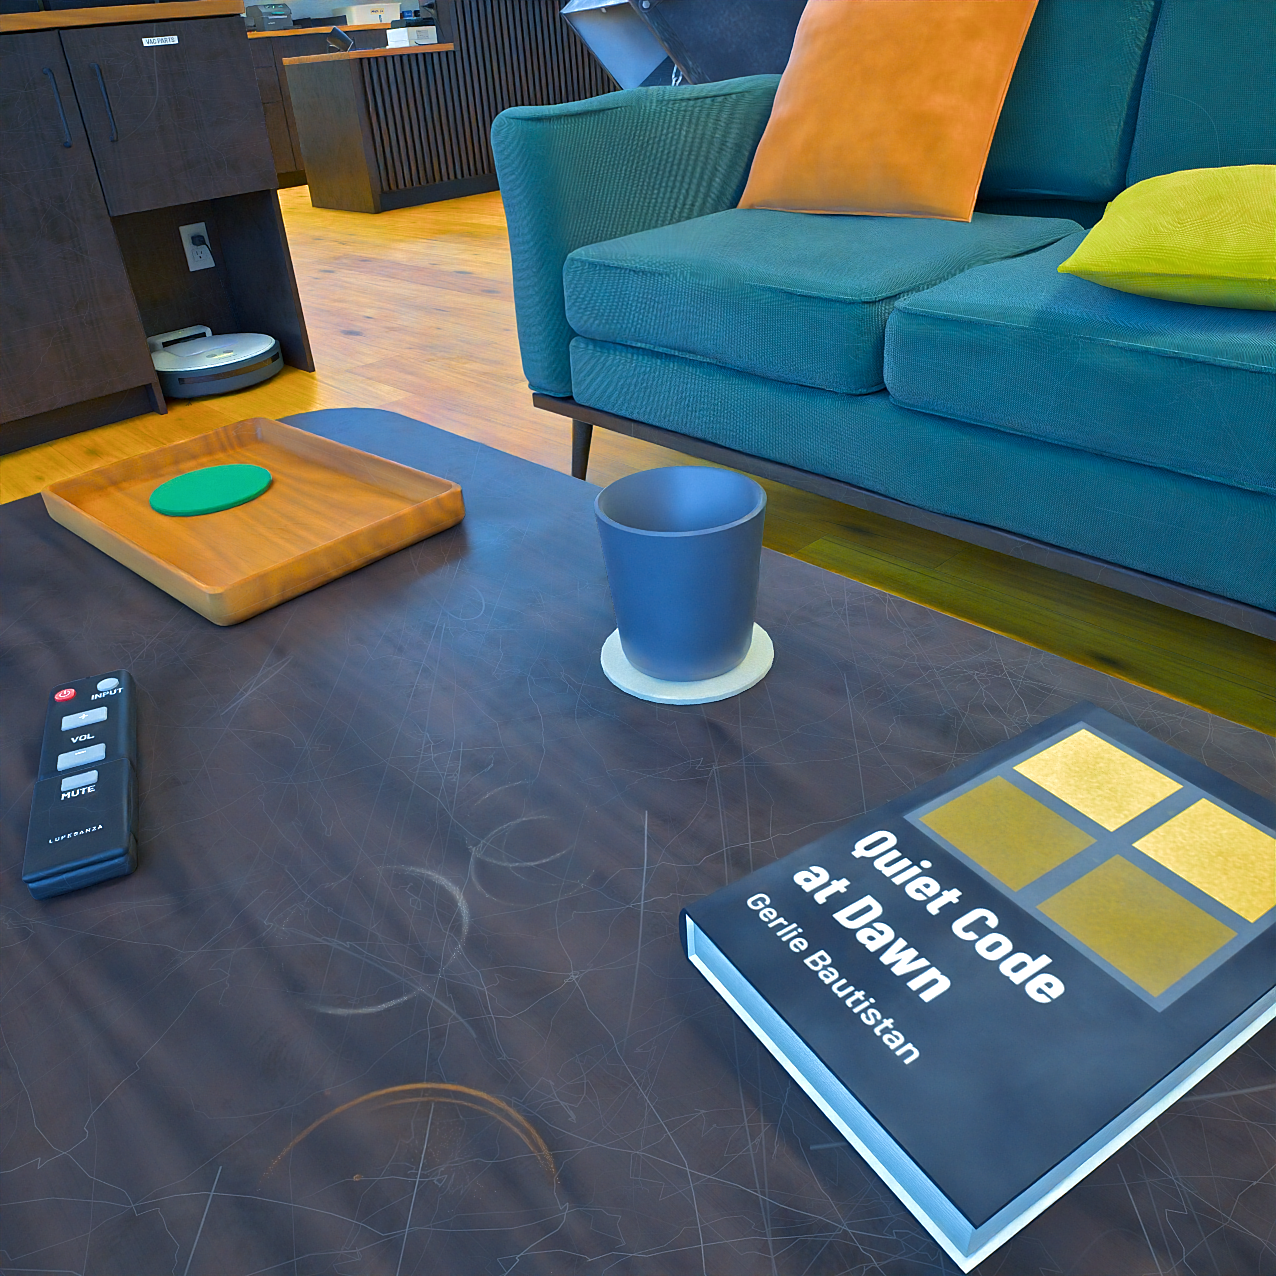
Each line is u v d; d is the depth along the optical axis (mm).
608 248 1517
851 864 383
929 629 577
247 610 630
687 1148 318
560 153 1511
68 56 1989
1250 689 1183
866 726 503
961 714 506
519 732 517
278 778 496
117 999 382
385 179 5047
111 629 638
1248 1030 337
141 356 2290
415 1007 372
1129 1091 294
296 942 403
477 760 499
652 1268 287
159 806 482
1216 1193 293
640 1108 332
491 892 421
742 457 1450
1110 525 1079
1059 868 374
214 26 2155
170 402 2473
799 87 1620
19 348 2111
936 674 538
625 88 2982
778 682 541
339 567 671
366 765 501
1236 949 336
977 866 378
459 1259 292
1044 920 353
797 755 486
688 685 535
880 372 1250
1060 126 1520
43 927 417
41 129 2001
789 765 480
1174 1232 284
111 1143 330
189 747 523
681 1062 346
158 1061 357
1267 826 385
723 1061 345
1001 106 1464
